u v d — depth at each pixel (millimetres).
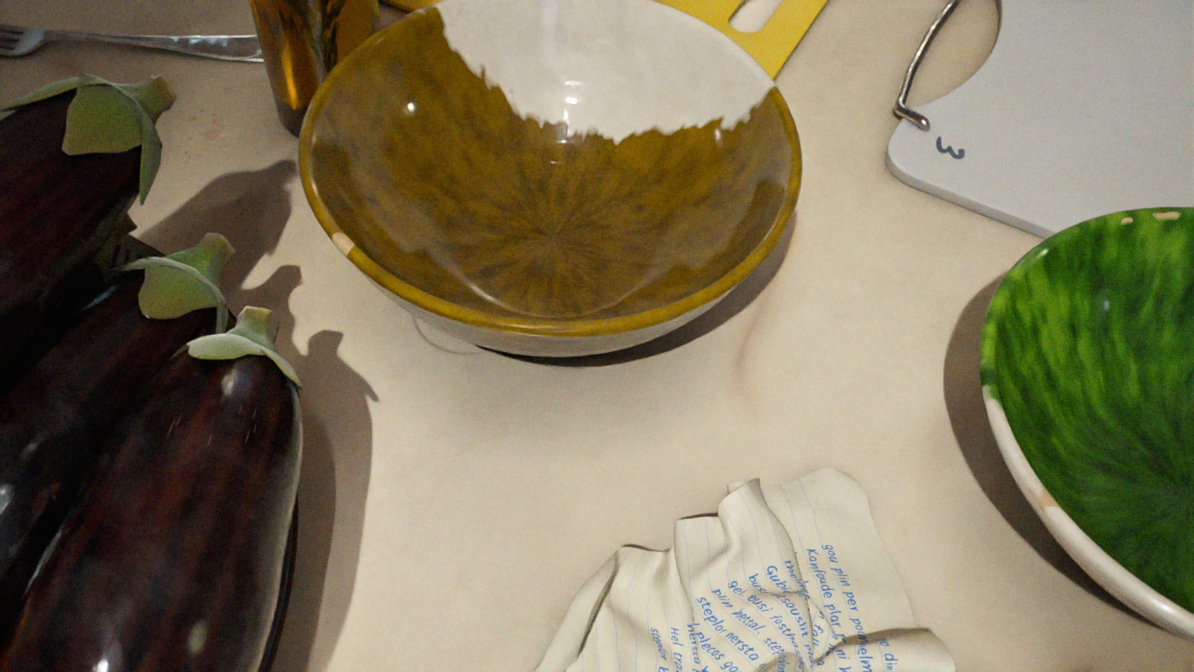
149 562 300
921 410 473
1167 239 438
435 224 495
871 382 482
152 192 540
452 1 501
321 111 453
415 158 501
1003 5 649
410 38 494
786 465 454
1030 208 542
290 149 562
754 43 624
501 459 451
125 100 379
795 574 396
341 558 421
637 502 440
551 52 523
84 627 287
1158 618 334
